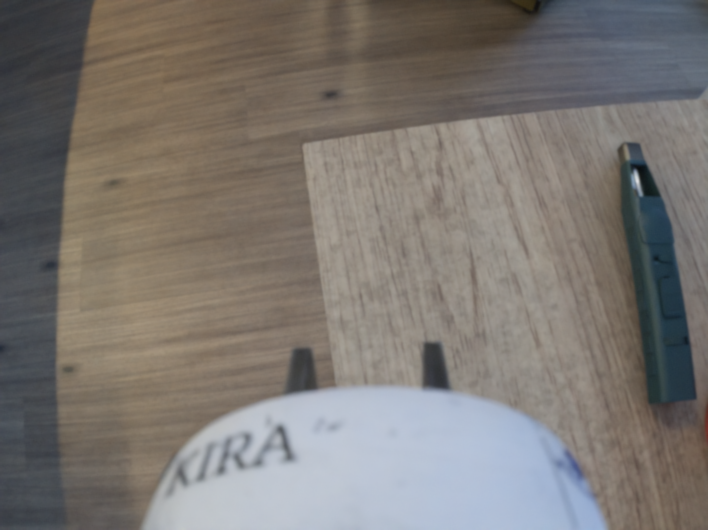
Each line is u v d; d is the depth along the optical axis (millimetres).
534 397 232
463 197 269
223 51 1265
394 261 258
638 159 257
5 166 1178
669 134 280
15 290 1055
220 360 987
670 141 278
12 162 1181
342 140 284
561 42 1241
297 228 1079
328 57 1240
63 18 1365
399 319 248
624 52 1228
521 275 253
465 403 67
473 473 55
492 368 238
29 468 914
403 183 273
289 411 66
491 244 260
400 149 281
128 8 1354
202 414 951
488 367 238
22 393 971
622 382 232
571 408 229
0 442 933
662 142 278
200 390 967
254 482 55
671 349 217
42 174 1161
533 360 238
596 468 218
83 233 1097
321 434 60
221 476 58
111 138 1185
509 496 52
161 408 957
